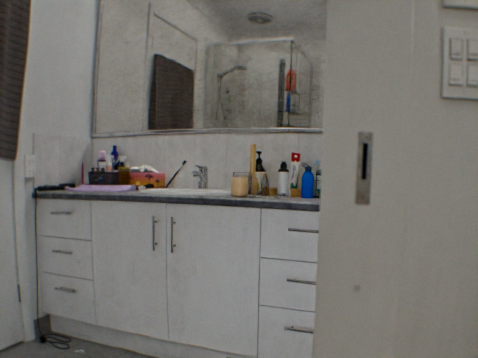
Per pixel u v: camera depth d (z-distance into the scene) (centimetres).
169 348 195.9
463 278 66.7
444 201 65.8
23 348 191.6
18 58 169.0
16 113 174.3
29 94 187.3
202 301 180.8
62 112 212.8
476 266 65.8
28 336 200.8
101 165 217.2
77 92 222.0
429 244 67.5
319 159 204.6
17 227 189.8
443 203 65.9
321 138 202.7
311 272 165.1
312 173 186.4
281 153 209.4
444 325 68.8
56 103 207.2
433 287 68.4
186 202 172.9
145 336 198.9
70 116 219.6
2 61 157.7
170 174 228.6
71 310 204.8
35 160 195.9
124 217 185.9
